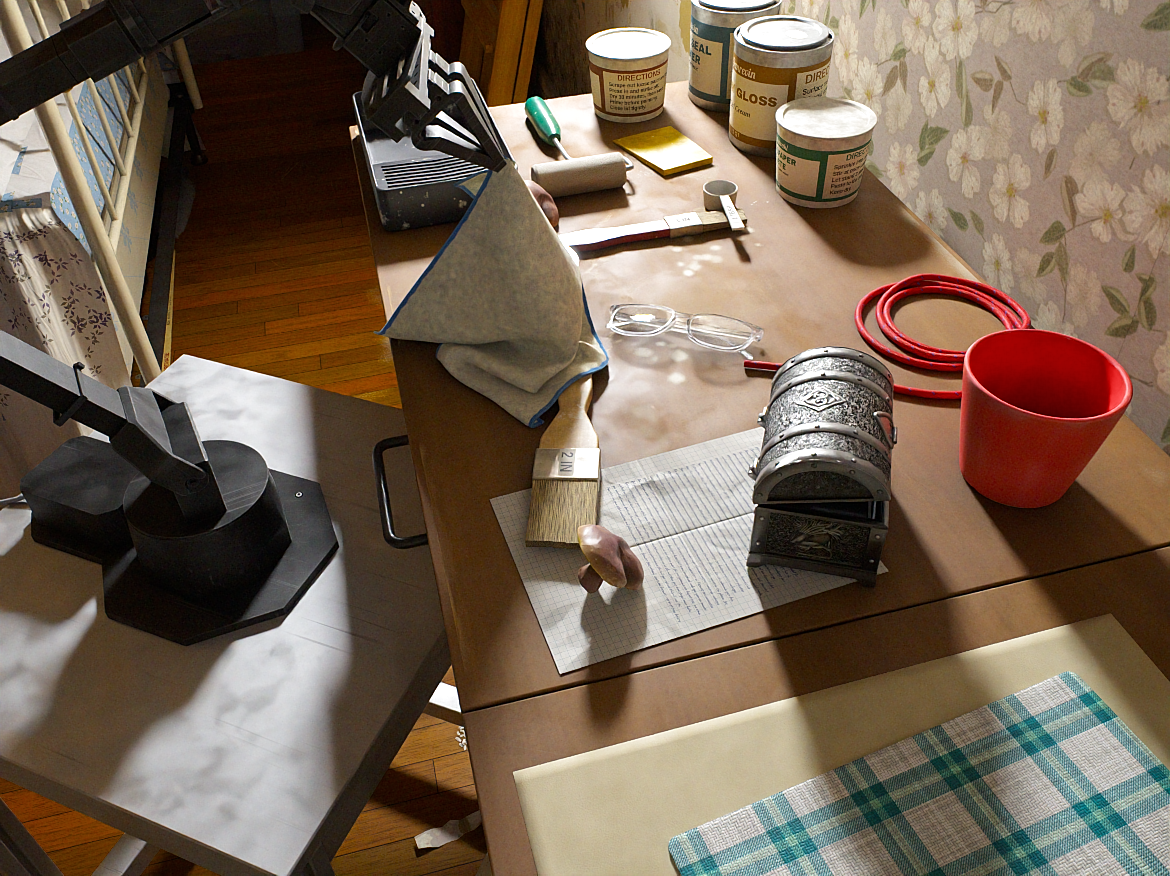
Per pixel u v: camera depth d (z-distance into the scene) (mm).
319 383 2182
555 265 812
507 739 599
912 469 763
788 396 684
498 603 678
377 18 687
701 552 705
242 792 747
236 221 2739
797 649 642
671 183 1122
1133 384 839
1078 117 842
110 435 789
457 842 1389
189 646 850
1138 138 782
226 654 843
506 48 2385
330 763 763
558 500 729
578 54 2536
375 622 863
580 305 840
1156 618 651
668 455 782
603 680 634
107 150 1825
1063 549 698
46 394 745
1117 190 814
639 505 742
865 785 567
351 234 2665
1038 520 719
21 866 1065
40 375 735
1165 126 754
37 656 847
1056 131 871
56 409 755
